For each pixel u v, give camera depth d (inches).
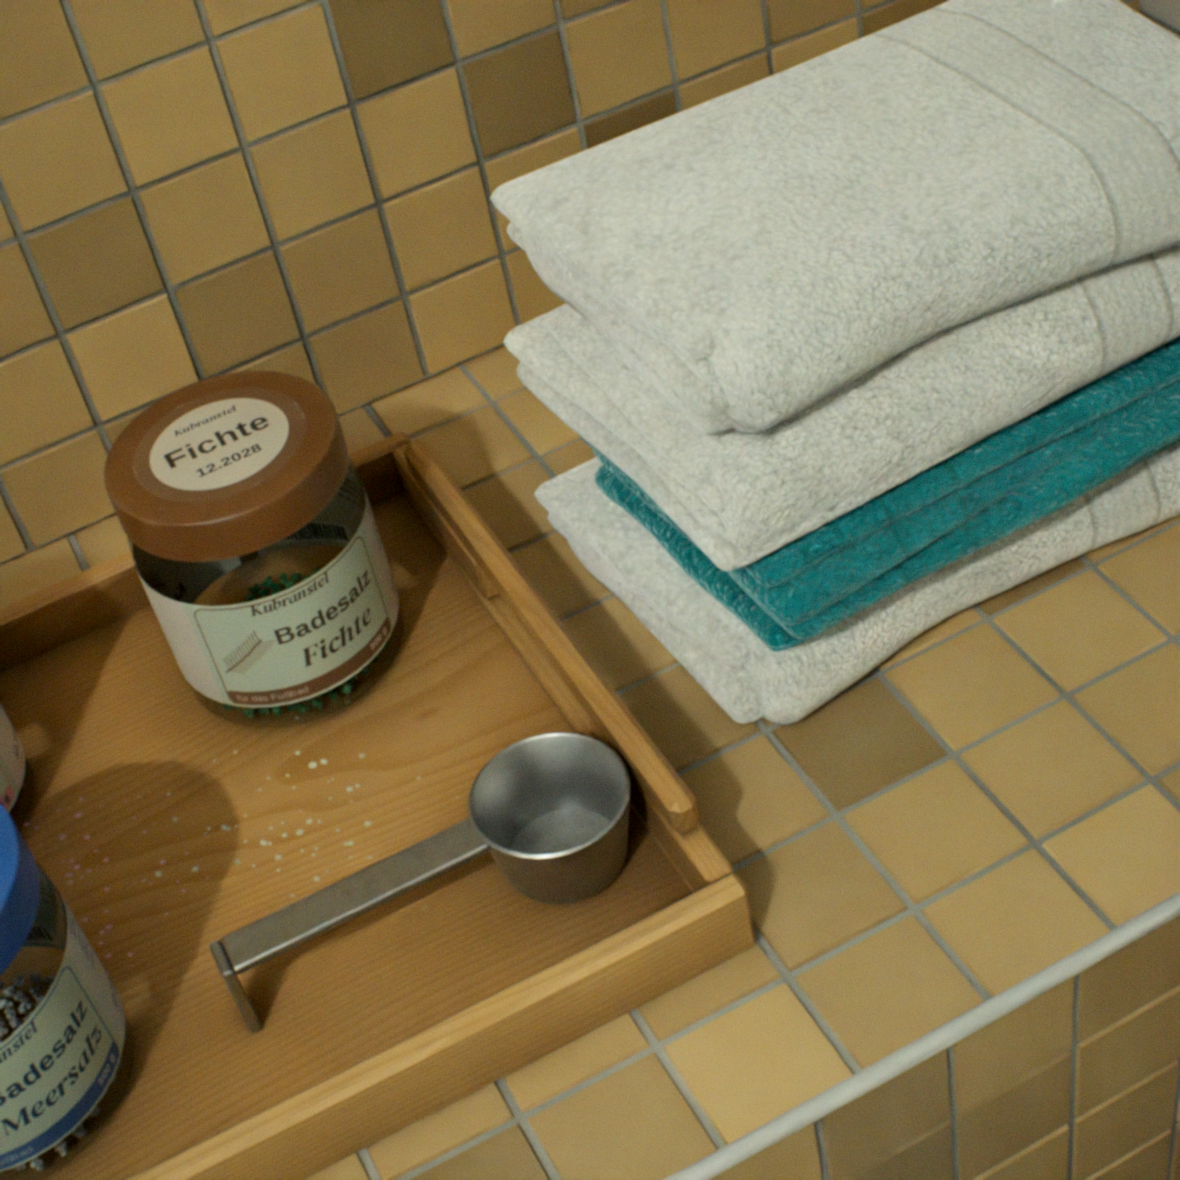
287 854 27.63
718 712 28.70
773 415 24.19
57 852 28.38
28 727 30.46
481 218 34.37
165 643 31.38
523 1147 23.87
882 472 25.81
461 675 29.71
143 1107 24.83
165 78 30.16
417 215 33.73
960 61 27.30
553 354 27.83
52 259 31.06
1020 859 25.82
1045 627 28.85
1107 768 26.70
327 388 34.98
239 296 33.04
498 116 33.32
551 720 28.70
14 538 33.74
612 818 26.78
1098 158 25.13
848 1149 24.49
